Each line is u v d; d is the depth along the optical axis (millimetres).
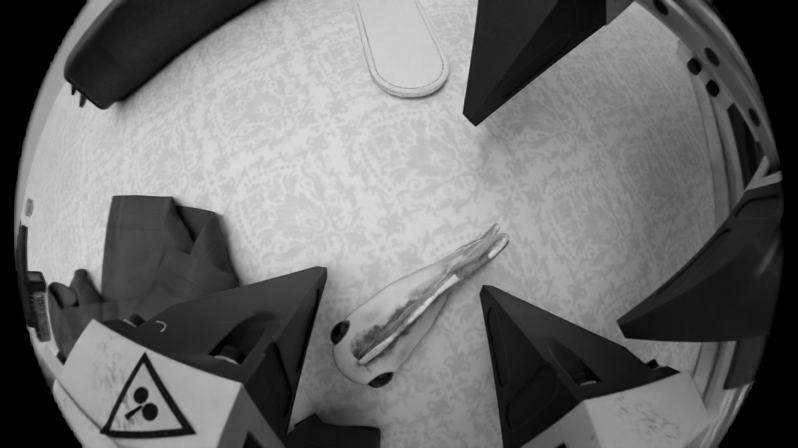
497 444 96
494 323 89
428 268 103
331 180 116
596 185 119
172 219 100
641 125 128
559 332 68
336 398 99
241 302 63
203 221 110
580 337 65
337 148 119
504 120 124
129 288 100
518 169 119
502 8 58
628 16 155
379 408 99
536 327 71
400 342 88
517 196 117
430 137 121
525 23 55
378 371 87
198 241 96
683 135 130
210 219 101
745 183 79
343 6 138
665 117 132
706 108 128
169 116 123
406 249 111
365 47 124
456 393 101
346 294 108
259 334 55
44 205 110
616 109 129
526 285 110
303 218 113
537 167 120
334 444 81
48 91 107
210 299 61
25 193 111
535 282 110
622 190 119
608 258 112
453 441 96
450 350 104
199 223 110
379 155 119
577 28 58
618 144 125
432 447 96
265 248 110
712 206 121
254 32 134
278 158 118
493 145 121
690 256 114
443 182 117
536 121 125
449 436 97
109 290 100
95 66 78
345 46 131
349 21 135
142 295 101
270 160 118
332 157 118
